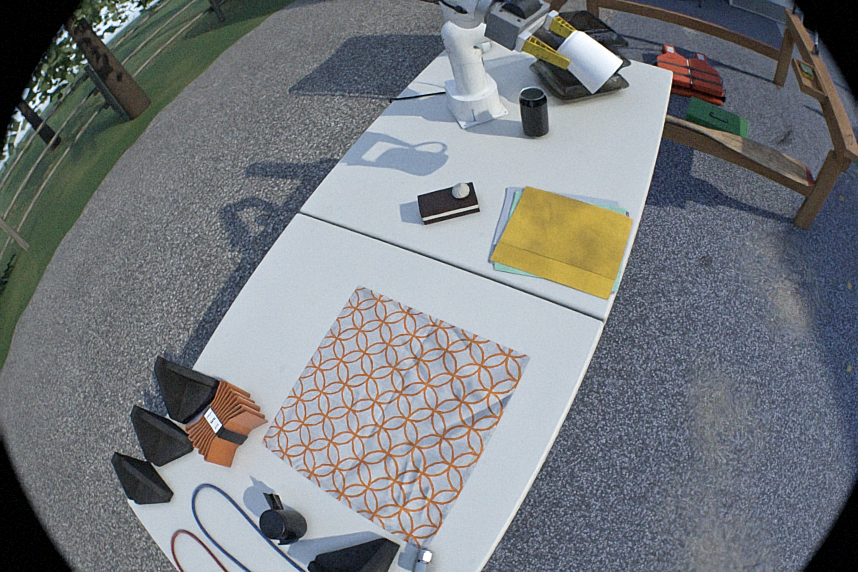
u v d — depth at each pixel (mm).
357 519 612
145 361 1887
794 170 1185
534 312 725
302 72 3017
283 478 673
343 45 3109
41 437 1854
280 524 554
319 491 649
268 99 2921
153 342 1937
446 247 836
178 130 3242
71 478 1618
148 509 684
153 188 2799
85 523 1443
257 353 820
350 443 682
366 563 511
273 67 3283
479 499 591
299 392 752
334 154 2274
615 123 910
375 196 956
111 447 1664
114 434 1701
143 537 1366
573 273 739
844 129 865
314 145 2377
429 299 787
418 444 657
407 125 1067
